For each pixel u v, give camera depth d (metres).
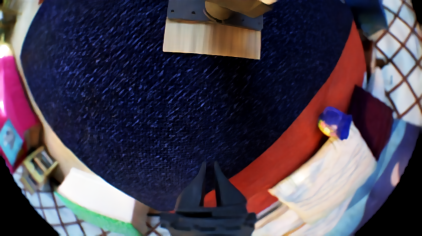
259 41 0.276
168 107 0.264
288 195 0.315
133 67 0.242
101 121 0.237
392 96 0.374
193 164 0.288
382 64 0.483
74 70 0.212
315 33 0.322
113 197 0.654
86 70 0.220
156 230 0.682
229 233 0.053
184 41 0.248
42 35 0.166
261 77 0.295
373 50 0.524
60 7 0.174
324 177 0.269
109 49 0.228
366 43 0.615
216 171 0.131
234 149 0.302
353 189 0.156
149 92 0.253
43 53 0.176
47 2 0.150
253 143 0.308
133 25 0.233
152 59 0.248
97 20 0.213
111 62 0.232
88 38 0.213
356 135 0.266
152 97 0.256
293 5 0.297
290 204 0.294
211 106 0.280
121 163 0.253
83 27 0.206
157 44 0.247
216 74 0.275
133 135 0.255
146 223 0.750
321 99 0.363
